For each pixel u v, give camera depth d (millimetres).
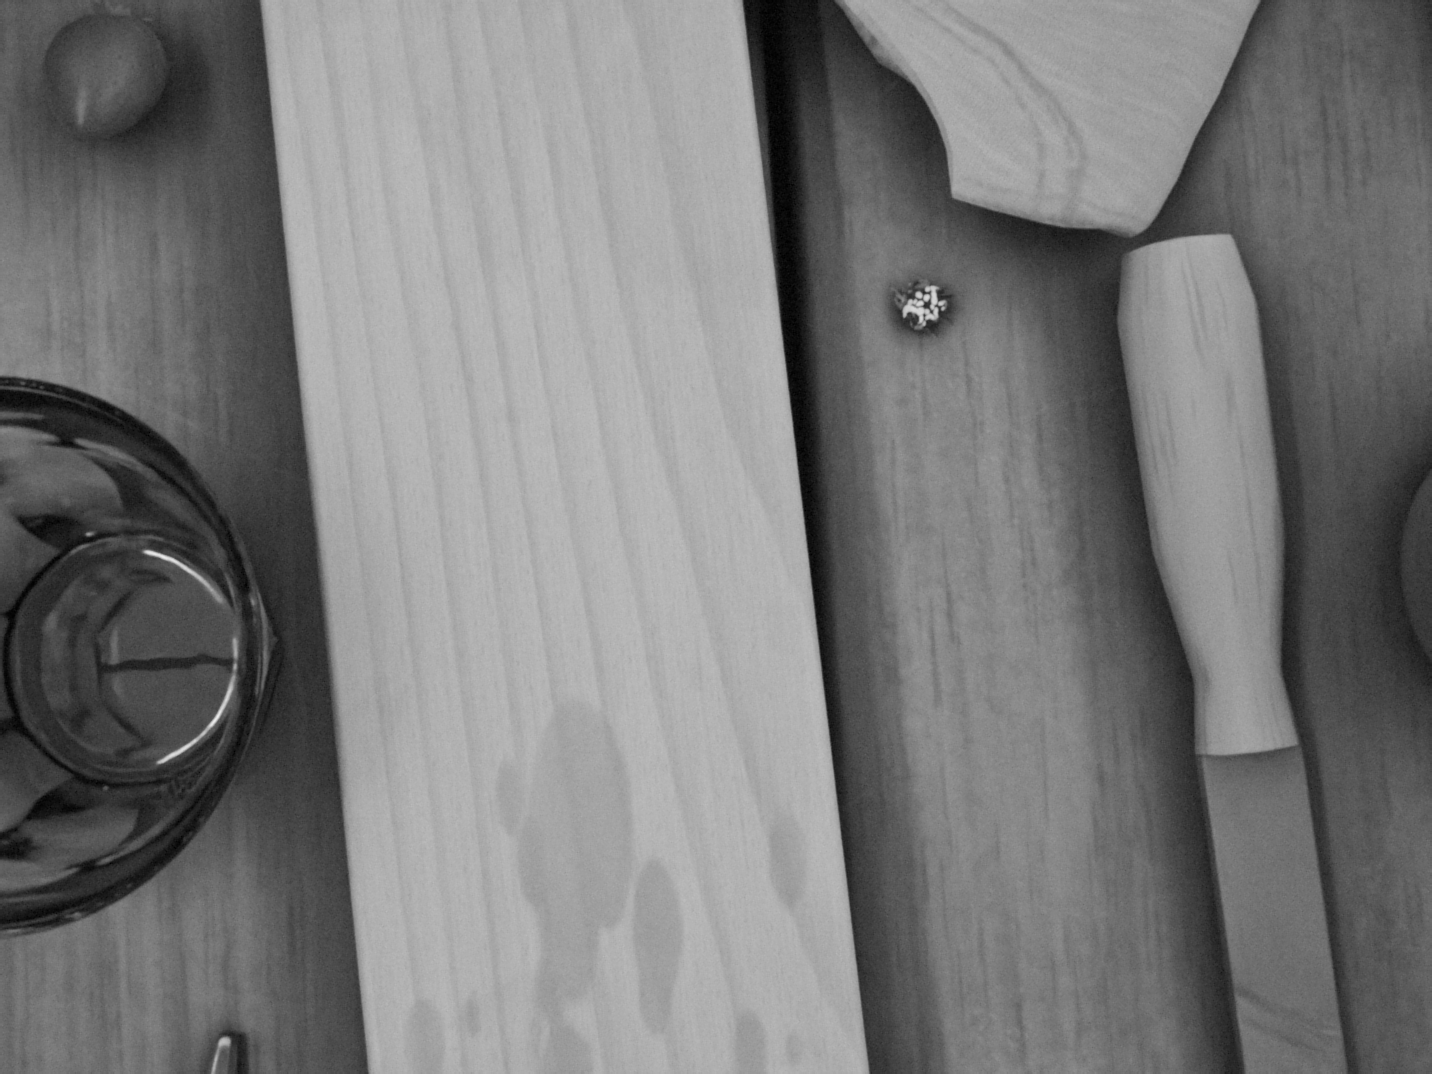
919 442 388
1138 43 381
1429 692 385
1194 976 381
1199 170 392
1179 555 368
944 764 383
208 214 389
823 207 391
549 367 350
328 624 346
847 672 384
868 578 386
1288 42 394
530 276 351
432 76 353
